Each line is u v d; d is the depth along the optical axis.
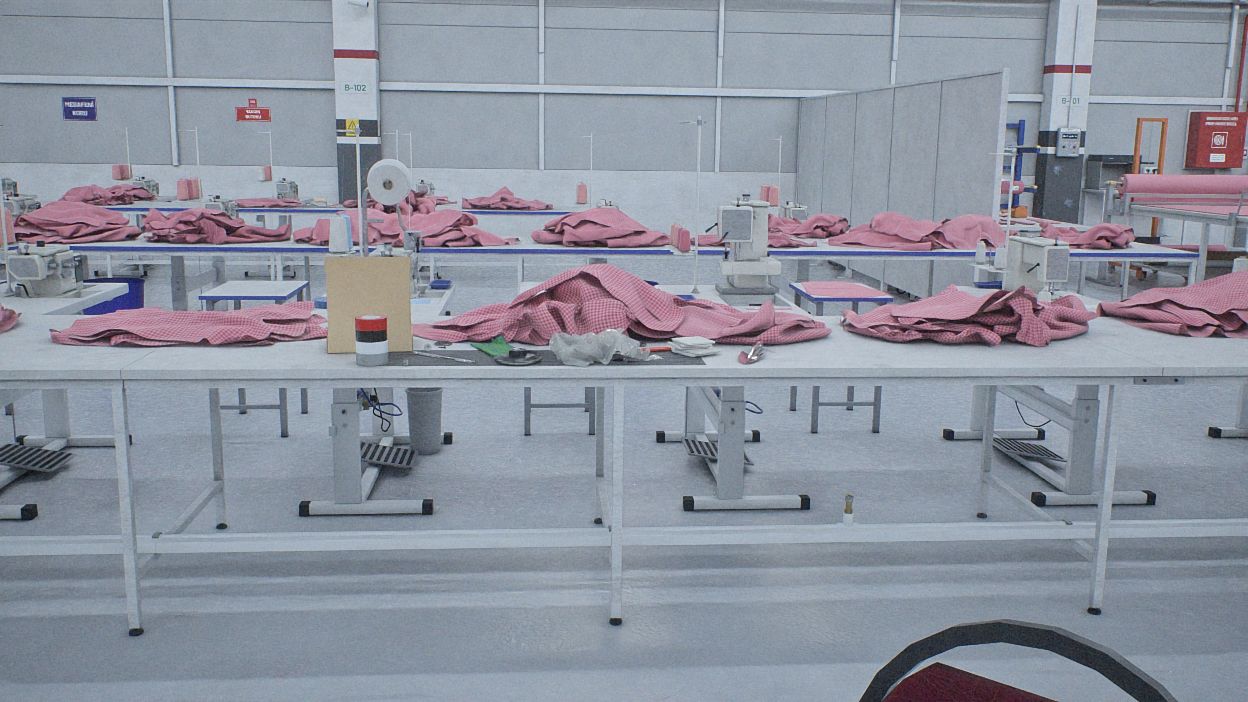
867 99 11.387
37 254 4.692
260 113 13.751
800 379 3.287
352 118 13.566
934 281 9.475
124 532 3.205
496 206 10.765
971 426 5.575
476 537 3.470
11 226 4.930
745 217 4.853
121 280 7.247
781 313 3.827
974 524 3.670
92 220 7.088
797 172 14.394
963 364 3.352
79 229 7.063
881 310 4.089
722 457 4.410
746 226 4.860
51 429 5.181
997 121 8.147
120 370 3.105
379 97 13.808
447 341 3.562
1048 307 3.955
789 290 8.546
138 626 3.260
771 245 7.397
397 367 3.186
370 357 3.189
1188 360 3.468
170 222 7.778
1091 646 1.163
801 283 5.978
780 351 3.516
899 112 10.384
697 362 3.316
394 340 3.402
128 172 12.138
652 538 3.516
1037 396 4.873
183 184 8.313
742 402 4.374
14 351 3.334
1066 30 14.089
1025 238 5.198
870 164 11.287
